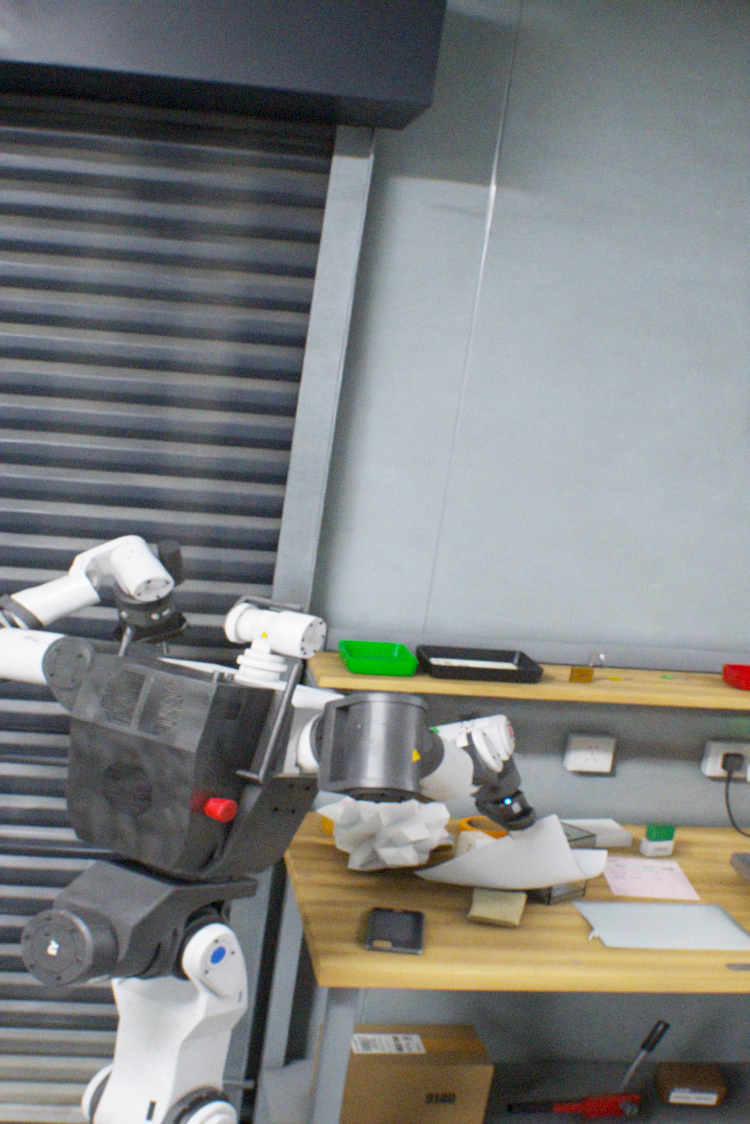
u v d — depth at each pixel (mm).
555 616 2827
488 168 2633
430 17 2218
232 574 2671
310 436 2615
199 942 1819
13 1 2129
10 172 2475
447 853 2645
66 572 2639
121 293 2547
